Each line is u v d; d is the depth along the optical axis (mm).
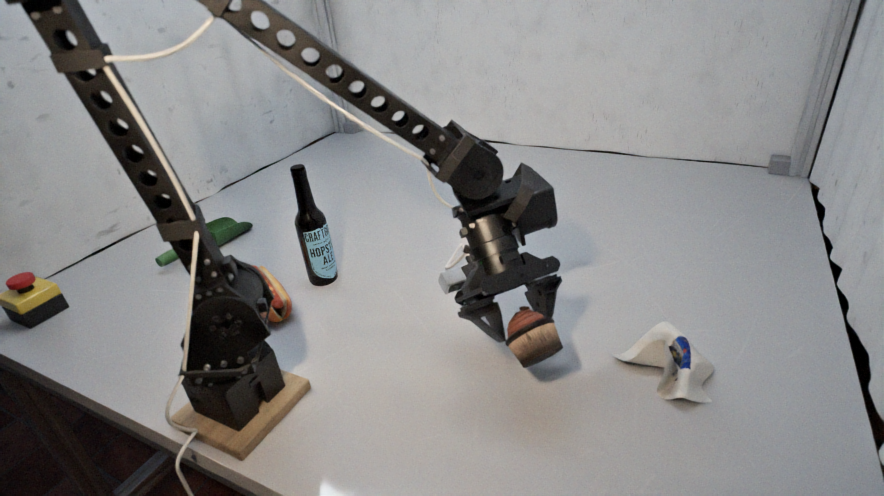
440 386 697
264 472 599
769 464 560
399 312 847
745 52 1160
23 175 972
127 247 1124
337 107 567
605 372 697
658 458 577
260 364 645
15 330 883
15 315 882
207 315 566
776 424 604
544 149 1464
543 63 1375
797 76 1132
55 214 1032
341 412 669
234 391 613
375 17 1534
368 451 614
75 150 1048
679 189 1173
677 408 635
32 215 996
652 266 910
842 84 1037
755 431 598
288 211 1225
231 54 1347
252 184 1395
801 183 1153
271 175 1444
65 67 443
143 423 678
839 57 1046
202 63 1274
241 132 1412
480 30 1414
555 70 1368
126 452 1592
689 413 627
